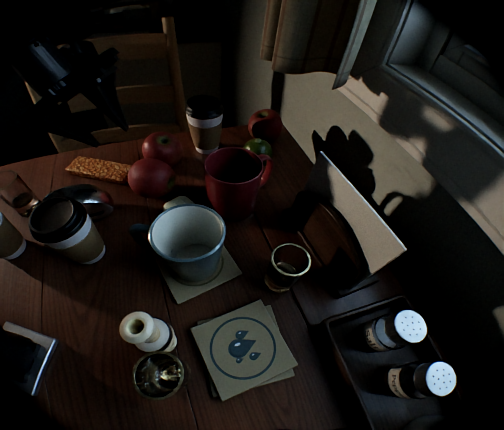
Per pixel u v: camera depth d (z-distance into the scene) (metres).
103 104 0.284
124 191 0.430
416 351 0.297
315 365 0.291
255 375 0.273
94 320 0.303
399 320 0.236
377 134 0.433
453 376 0.204
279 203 0.437
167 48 0.586
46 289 0.319
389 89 0.366
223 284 0.345
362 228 0.282
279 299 0.338
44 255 0.350
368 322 0.285
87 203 0.349
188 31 0.949
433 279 0.394
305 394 0.271
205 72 1.075
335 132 0.540
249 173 0.404
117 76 0.967
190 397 0.262
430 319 0.415
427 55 0.351
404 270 0.453
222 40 0.958
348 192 0.286
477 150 0.272
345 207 0.299
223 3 0.918
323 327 0.291
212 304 0.327
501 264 0.282
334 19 0.318
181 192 0.437
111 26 0.952
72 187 0.353
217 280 0.342
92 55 0.317
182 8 1.042
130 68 0.958
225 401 0.262
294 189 0.460
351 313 0.301
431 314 0.411
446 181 0.316
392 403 0.260
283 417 0.256
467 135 0.280
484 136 0.267
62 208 0.275
